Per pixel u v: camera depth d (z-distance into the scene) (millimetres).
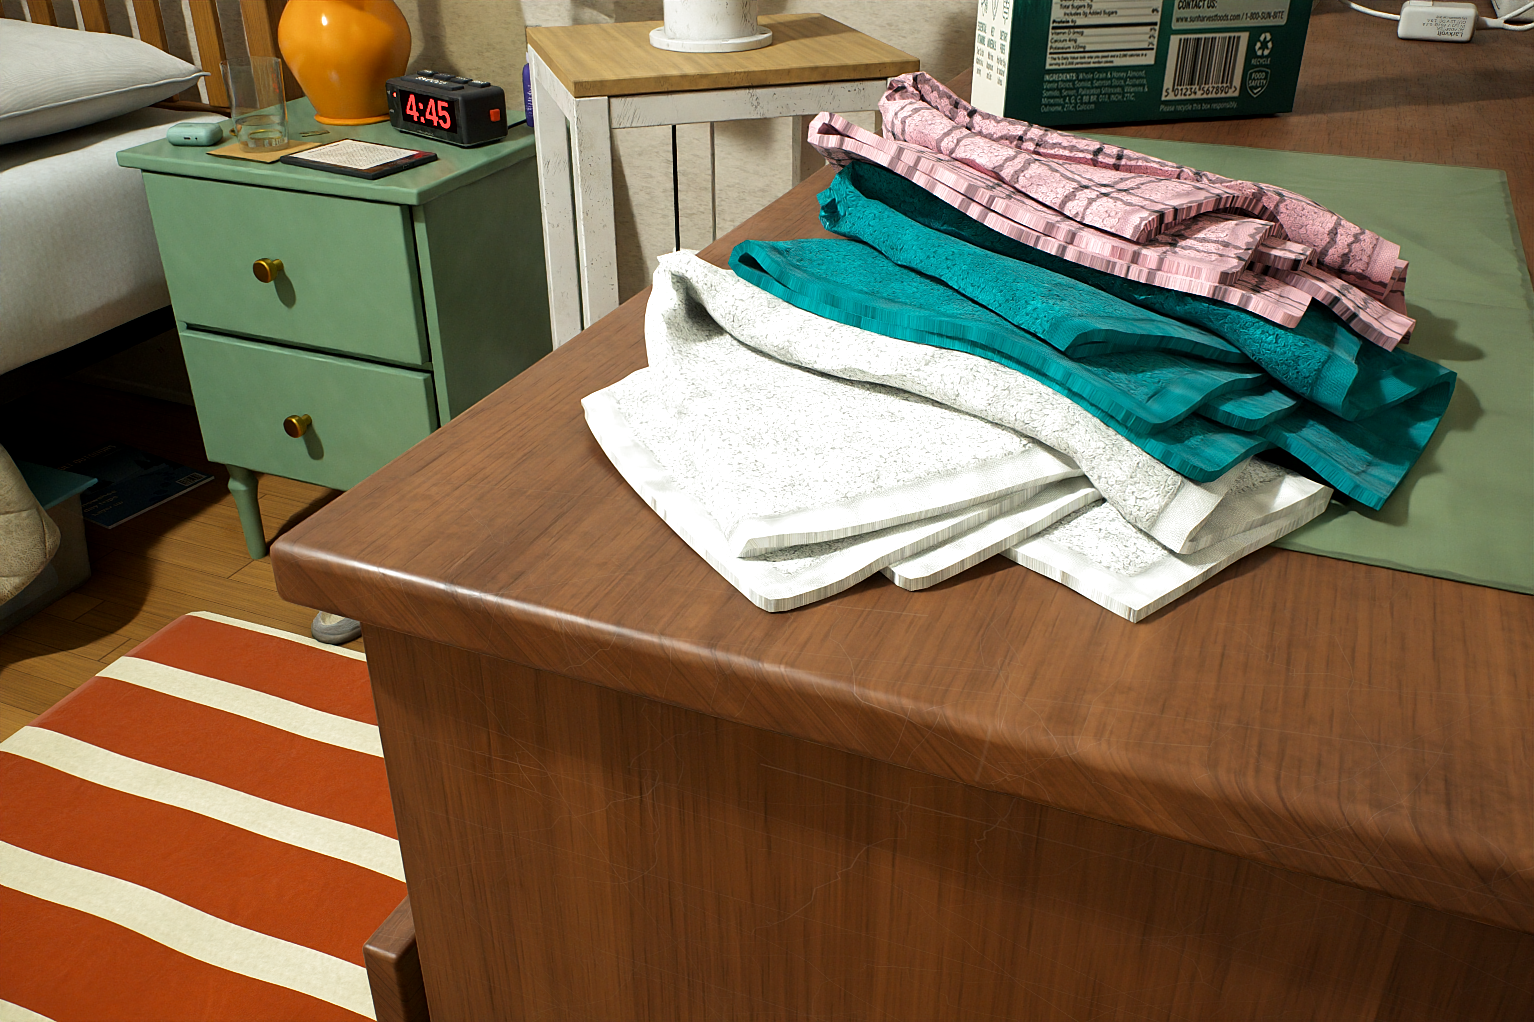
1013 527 373
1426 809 284
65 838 1463
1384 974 311
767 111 1254
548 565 373
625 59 1274
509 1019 466
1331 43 1086
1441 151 775
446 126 1679
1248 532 376
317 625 1798
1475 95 909
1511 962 296
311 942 1331
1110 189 454
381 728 421
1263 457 428
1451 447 434
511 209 1724
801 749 353
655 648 342
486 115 1679
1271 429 398
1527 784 291
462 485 416
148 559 1998
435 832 434
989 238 459
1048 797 312
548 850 415
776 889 381
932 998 376
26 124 1736
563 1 1839
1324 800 287
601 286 1286
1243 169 740
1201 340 414
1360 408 419
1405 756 299
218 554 2010
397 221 1555
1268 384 431
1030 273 420
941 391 398
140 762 1575
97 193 1785
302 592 387
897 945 372
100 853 1443
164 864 1428
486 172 1636
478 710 398
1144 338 398
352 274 1619
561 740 389
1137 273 424
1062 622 347
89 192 1774
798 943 388
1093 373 384
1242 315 414
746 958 400
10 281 1689
